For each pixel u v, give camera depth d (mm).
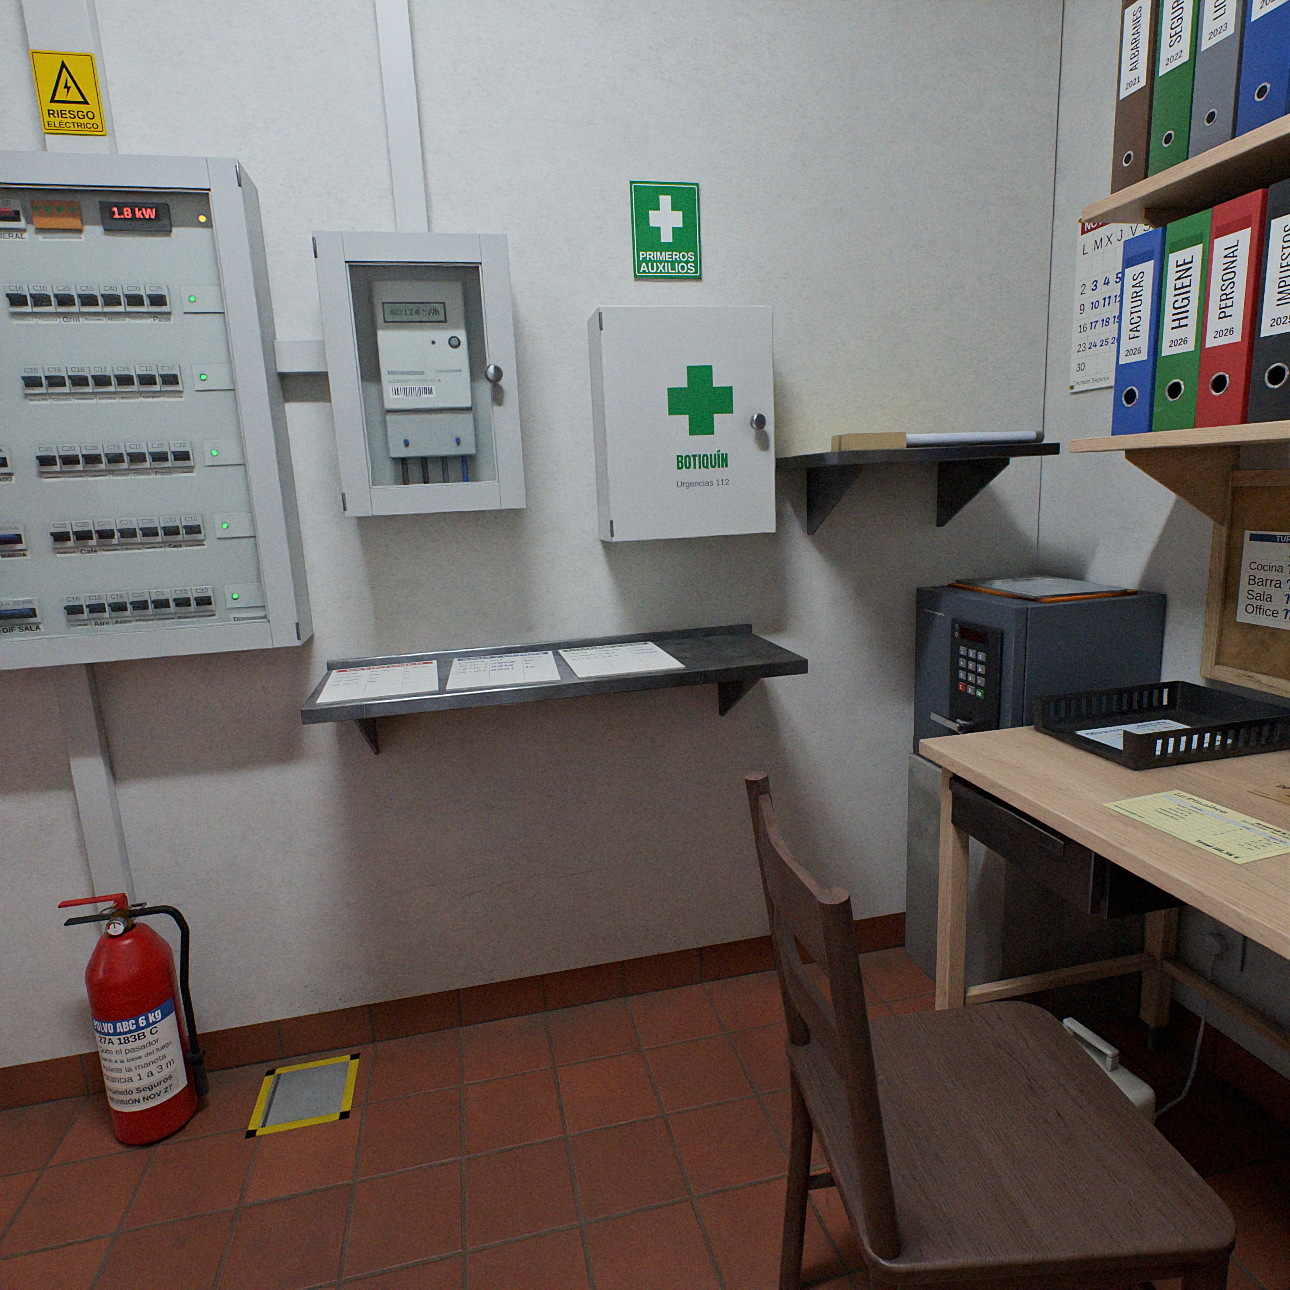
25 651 1458
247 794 1734
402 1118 1661
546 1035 1893
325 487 1660
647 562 1838
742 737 1968
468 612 1769
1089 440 1463
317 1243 1391
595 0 1610
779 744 1994
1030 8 1807
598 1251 1352
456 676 1578
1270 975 1538
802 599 1939
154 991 1586
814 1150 1534
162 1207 1477
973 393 1942
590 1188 1474
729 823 2002
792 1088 1189
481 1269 1330
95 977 1546
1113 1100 1039
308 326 1600
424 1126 1637
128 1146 1622
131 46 1457
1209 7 1200
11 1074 1727
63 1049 1744
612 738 1895
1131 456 1451
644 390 1620
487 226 1640
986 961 1792
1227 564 1532
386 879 1835
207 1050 1812
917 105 1789
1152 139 1313
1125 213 1396
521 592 1787
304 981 1835
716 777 1972
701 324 1622
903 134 1794
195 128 1501
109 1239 1417
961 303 1894
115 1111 1603
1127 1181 921
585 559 1805
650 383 1620
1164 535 1684
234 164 1396
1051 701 1576
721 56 1681
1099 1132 990
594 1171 1510
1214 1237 850
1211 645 1569
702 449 1667
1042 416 1994
